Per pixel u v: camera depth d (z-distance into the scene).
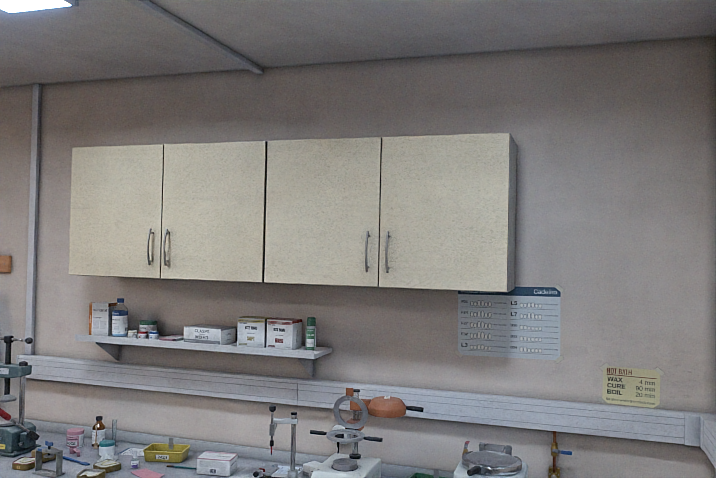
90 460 3.058
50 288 3.548
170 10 2.425
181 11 2.433
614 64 2.696
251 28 2.606
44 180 3.578
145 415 3.346
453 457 2.861
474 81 2.871
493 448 2.546
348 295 3.026
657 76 2.645
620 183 2.678
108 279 3.435
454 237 2.558
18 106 3.645
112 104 3.452
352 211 2.689
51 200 3.560
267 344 2.988
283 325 2.958
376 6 2.341
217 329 3.035
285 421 2.810
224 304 3.222
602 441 2.677
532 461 2.759
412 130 2.951
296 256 2.761
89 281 3.471
